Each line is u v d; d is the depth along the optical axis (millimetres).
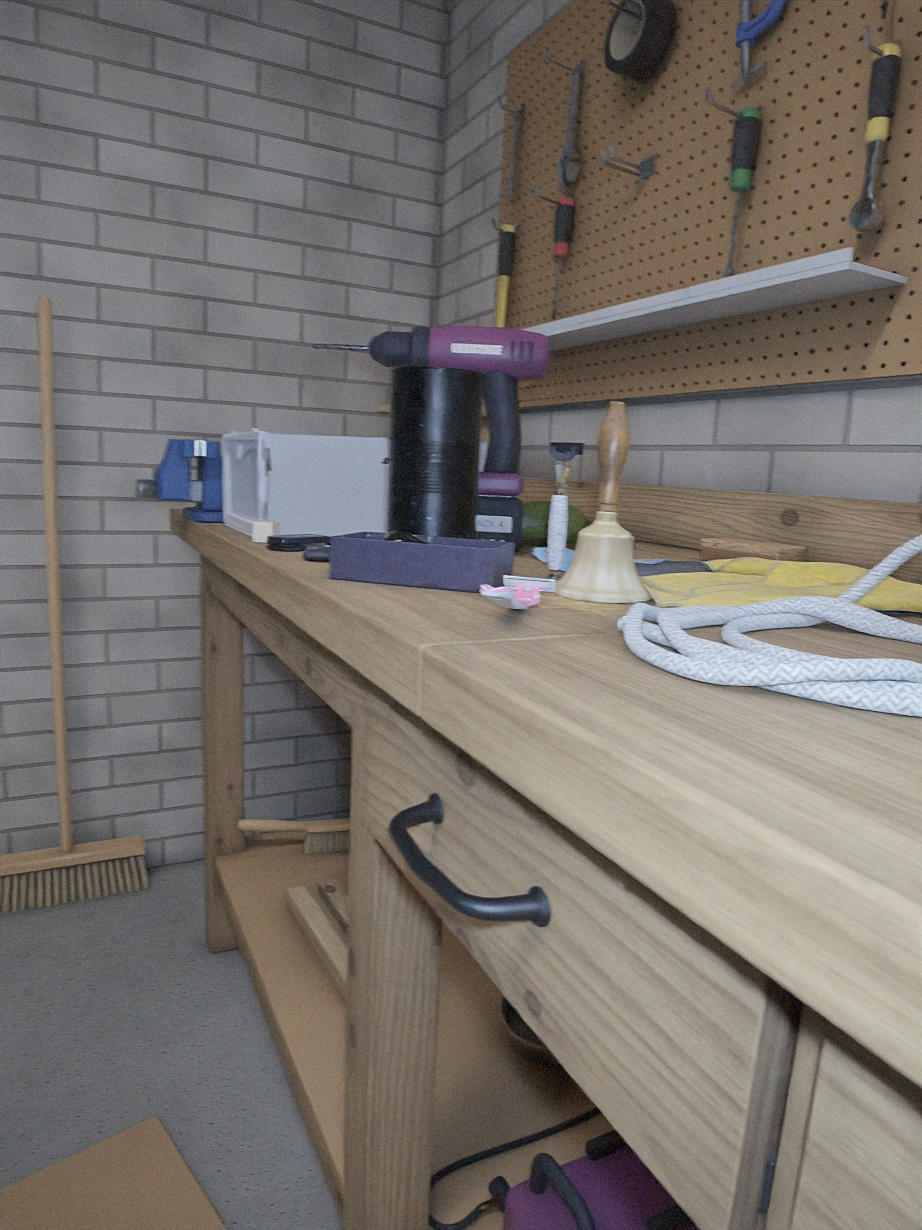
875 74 838
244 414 1812
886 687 369
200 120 1658
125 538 1743
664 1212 704
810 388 997
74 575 1709
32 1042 1304
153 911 1717
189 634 1845
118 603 1761
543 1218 710
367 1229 746
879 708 350
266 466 945
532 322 1539
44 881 1792
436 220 1935
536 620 536
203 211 1694
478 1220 807
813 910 212
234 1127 1162
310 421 1885
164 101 1620
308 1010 1119
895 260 862
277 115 1726
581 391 1403
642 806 276
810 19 941
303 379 1859
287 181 1761
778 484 1049
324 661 787
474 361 925
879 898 195
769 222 1015
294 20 1704
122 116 1590
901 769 281
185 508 1304
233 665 1494
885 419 906
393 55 1815
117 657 1780
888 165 862
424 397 791
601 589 624
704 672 385
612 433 625
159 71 1605
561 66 1339
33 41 1496
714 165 1096
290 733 2003
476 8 1735
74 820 1799
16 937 1590
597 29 1317
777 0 960
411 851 448
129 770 1837
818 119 940
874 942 196
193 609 1839
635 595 627
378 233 1876
